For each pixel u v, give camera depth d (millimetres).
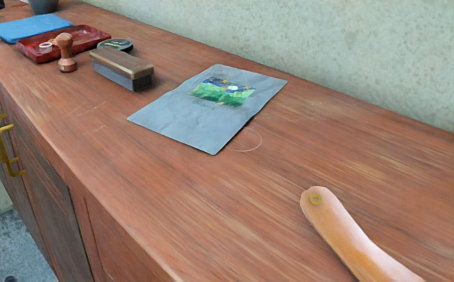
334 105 492
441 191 315
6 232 1465
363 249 254
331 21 517
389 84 472
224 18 685
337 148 397
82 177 354
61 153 392
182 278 246
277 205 317
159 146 408
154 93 532
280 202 320
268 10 601
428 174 341
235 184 346
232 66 627
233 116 455
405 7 428
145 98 518
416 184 329
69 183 452
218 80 561
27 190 812
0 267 1281
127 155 391
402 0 429
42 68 621
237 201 324
